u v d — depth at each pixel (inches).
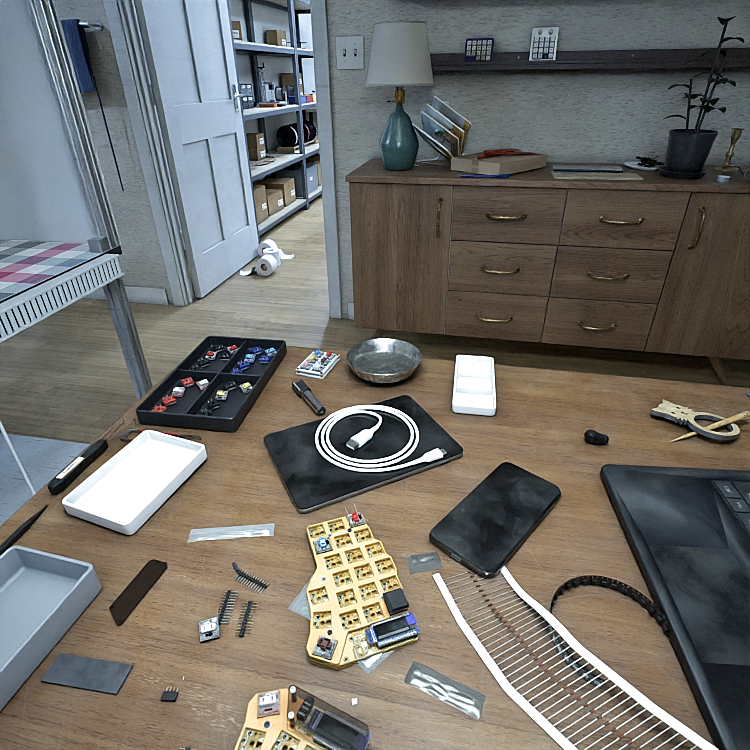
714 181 66.96
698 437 23.47
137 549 18.25
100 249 40.90
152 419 24.45
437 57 78.66
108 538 18.70
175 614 16.03
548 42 73.64
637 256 71.32
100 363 90.44
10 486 50.57
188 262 111.77
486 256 75.74
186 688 14.09
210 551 18.14
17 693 14.02
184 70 101.99
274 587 16.84
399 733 13.07
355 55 81.20
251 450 23.00
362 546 17.78
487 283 77.83
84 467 21.90
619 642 15.09
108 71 90.48
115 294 43.72
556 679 14.19
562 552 17.94
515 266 75.60
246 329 101.92
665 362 88.63
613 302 75.30
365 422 24.25
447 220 74.23
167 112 97.15
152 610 16.16
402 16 77.27
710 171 73.58
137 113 92.70
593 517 19.33
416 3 76.09
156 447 22.72
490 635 15.32
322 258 140.76
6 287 34.58
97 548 18.31
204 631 15.13
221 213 120.76
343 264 99.98
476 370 28.66
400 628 14.97
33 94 37.85
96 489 20.60
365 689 14.01
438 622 15.70
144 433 22.79
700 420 24.61
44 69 36.75
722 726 12.69
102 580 17.14
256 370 28.92
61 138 39.18
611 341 78.43
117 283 44.03
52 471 52.43
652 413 24.54
